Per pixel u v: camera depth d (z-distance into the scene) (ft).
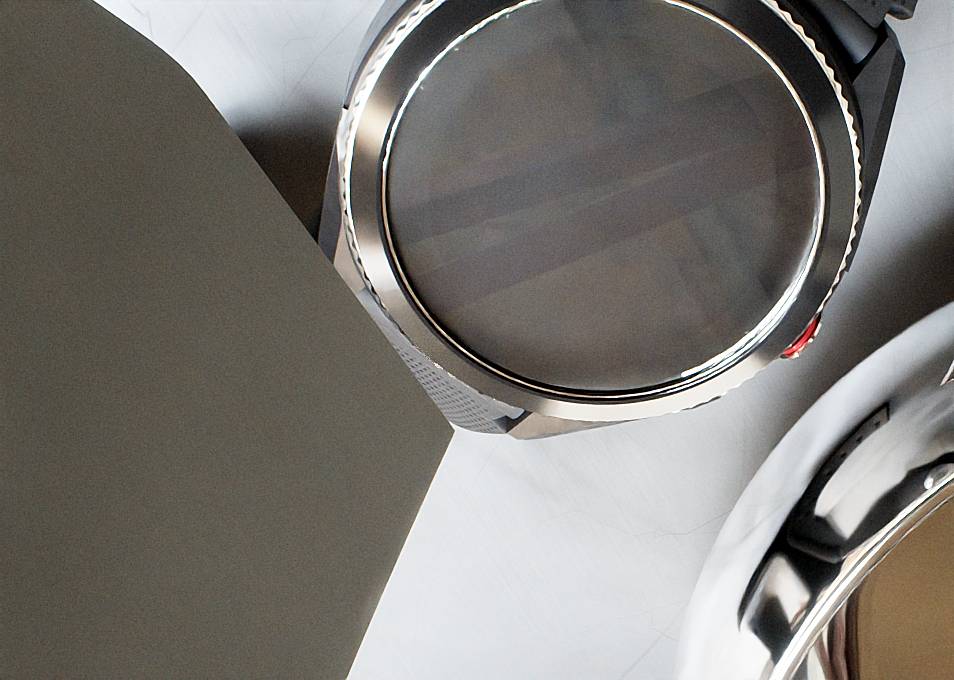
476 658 0.867
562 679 0.879
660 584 0.864
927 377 0.693
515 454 0.823
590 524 0.844
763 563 0.708
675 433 0.830
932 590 0.861
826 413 0.724
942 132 0.785
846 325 0.819
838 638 0.863
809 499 0.701
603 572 0.856
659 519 0.848
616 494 0.839
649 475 0.837
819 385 0.830
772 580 0.703
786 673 0.697
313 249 0.169
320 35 0.728
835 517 0.690
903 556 0.851
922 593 0.861
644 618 0.871
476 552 0.842
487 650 0.866
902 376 0.702
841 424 0.709
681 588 0.866
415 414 0.166
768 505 0.719
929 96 0.777
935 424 0.681
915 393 0.692
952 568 0.857
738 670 0.711
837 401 0.723
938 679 0.885
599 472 0.833
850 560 0.682
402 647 0.858
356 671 0.860
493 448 0.820
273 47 0.727
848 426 0.705
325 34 0.728
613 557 0.854
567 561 0.851
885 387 0.704
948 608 0.867
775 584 0.702
